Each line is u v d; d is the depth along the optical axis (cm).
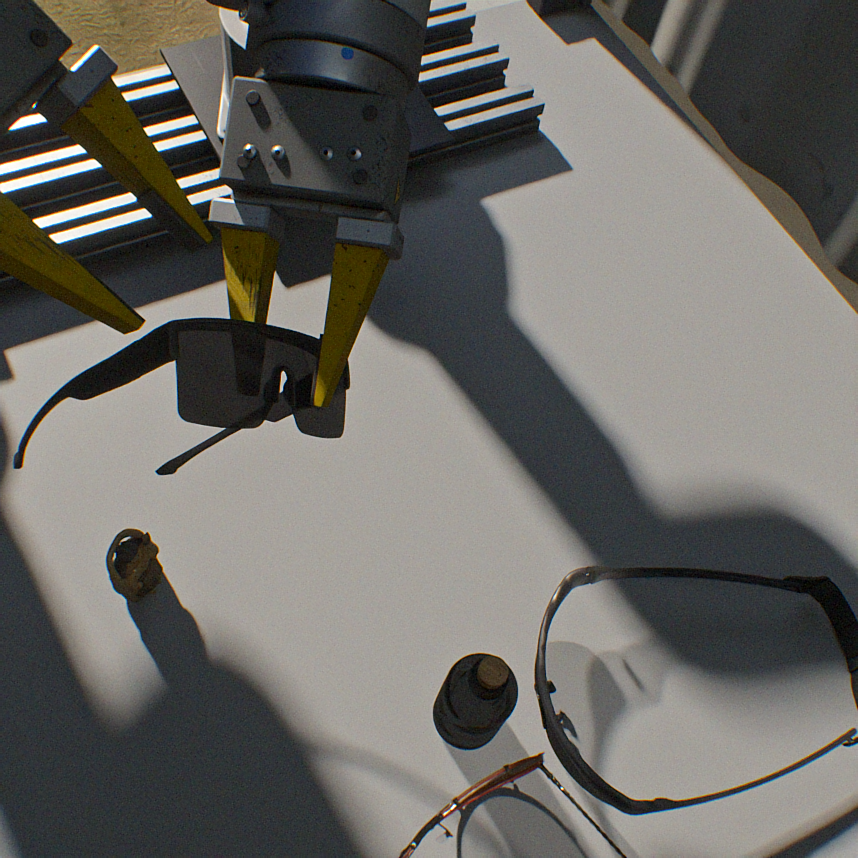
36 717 52.8
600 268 73.8
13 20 33.9
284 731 53.8
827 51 70.3
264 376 40.0
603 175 78.9
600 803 53.7
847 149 72.7
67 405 62.8
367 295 41.4
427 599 58.7
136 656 55.1
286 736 53.7
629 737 55.8
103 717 53.2
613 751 55.2
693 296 73.4
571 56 86.2
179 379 37.2
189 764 52.4
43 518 58.7
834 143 73.8
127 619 56.1
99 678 54.2
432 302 70.4
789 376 70.4
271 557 59.0
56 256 36.0
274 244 42.6
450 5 83.2
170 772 52.1
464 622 58.2
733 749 56.1
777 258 76.3
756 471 65.9
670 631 59.3
